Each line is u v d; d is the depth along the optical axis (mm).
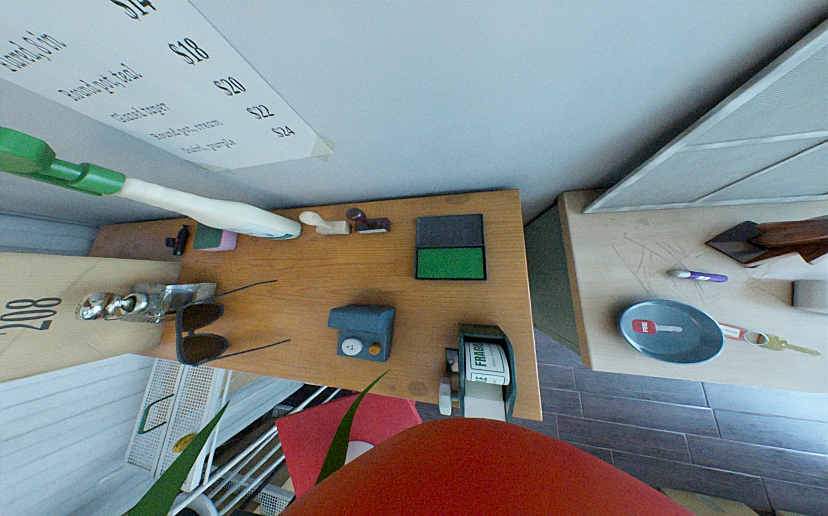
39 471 435
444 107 147
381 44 108
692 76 123
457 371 222
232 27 101
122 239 444
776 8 92
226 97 140
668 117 154
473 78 126
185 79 128
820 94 119
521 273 234
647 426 805
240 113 154
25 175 147
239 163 223
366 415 334
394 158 211
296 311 294
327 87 133
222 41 107
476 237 254
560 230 302
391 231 288
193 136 180
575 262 259
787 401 735
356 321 214
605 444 822
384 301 266
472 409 186
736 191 211
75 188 169
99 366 510
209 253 367
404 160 215
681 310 215
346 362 258
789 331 199
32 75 126
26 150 119
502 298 232
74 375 479
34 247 436
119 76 126
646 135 174
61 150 204
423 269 249
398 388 236
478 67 119
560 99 140
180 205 197
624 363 223
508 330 223
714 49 109
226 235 342
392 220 292
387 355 234
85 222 488
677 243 238
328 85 131
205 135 179
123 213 412
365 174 245
